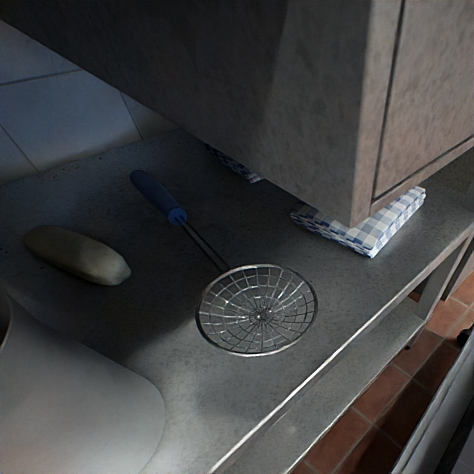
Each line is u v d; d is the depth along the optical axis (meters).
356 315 0.379
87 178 0.496
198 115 0.179
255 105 0.143
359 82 0.104
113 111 0.550
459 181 0.624
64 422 0.189
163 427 0.282
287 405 0.321
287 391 0.317
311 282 0.405
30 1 0.227
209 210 0.473
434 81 0.133
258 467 0.568
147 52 0.172
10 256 0.392
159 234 0.435
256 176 0.521
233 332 0.353
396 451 0.777
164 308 0.364
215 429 0.290
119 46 0.187
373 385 0.876
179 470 0.269
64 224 0.432
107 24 0.181
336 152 0.130
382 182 0.151
